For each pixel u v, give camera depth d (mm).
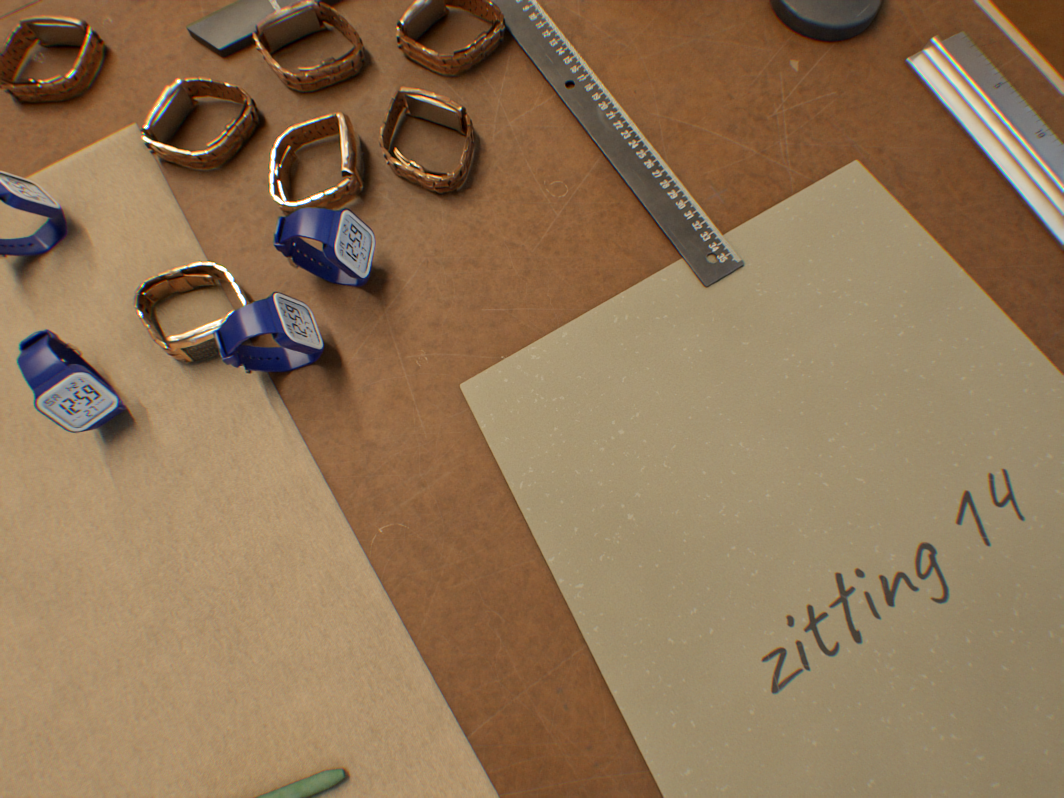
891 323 509
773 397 494
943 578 459
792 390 495
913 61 571
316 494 476
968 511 471
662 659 445
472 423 491
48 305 515
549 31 577
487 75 572
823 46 581
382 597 457
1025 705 437
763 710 437
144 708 438
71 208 538
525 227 533
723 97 566
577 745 434
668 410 491
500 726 437
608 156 545
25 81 544
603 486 476
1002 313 511
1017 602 454
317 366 503
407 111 556
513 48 580
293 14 555
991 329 508
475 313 514
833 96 567
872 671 443
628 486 476
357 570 462
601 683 444
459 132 557
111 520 471
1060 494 474
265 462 482
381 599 457
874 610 453
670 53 578
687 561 462
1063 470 479
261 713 438
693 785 425
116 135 556
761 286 517
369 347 507
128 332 509
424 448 486
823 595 456
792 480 477
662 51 579
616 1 594
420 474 481
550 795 426
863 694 439
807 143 554
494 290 519
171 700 439
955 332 507
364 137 556
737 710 437
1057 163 544
